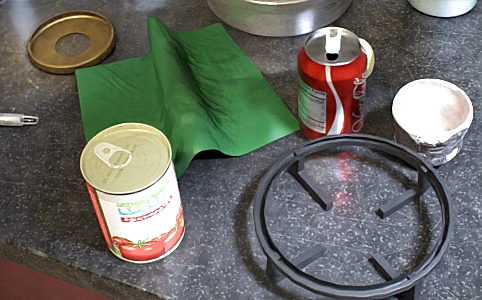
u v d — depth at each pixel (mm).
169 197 653
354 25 905
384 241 699
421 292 662
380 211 713
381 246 696
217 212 727
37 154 783
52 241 709
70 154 782
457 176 747
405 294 652
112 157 646
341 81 706
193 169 764
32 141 795
